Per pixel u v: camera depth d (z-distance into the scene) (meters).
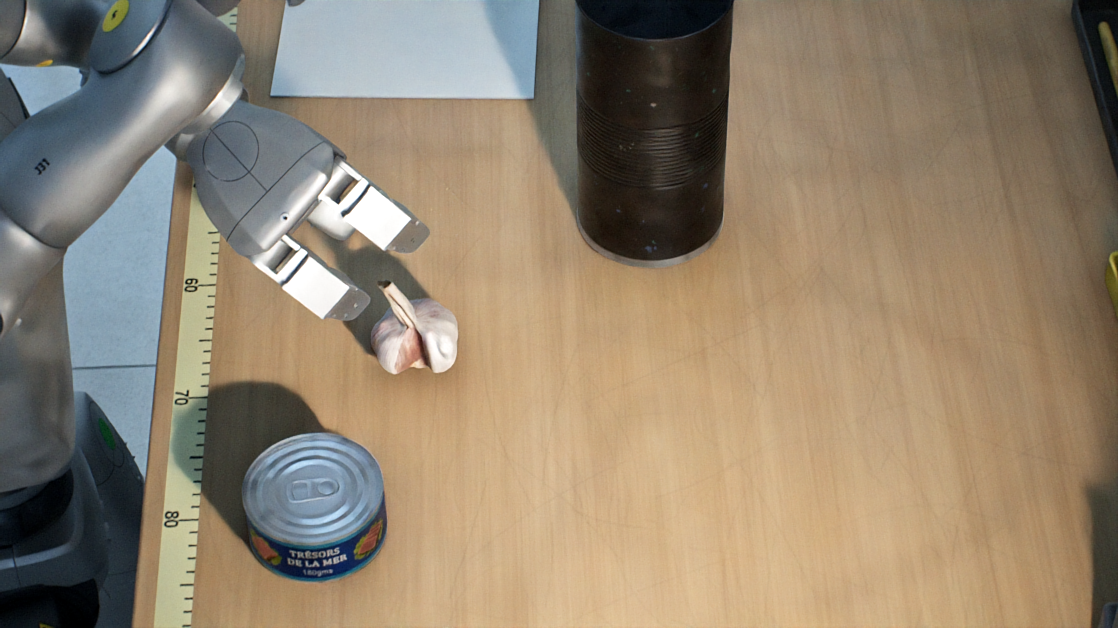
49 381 1.516
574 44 1.813
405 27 1.825
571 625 1.457
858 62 1.795
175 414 1.572
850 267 1.654
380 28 1.825
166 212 2.986
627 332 1.616
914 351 1.602
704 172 1.609
